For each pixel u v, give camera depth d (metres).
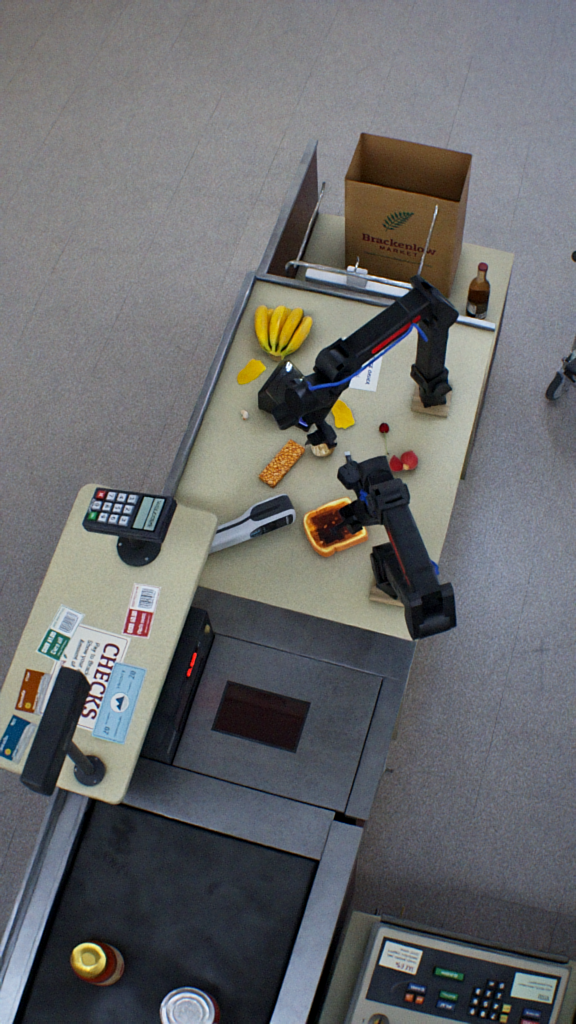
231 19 4.589
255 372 2.739
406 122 4.258
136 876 2.231
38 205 4.154
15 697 2.184
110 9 4.670
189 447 2.641
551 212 4.030
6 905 3.033
